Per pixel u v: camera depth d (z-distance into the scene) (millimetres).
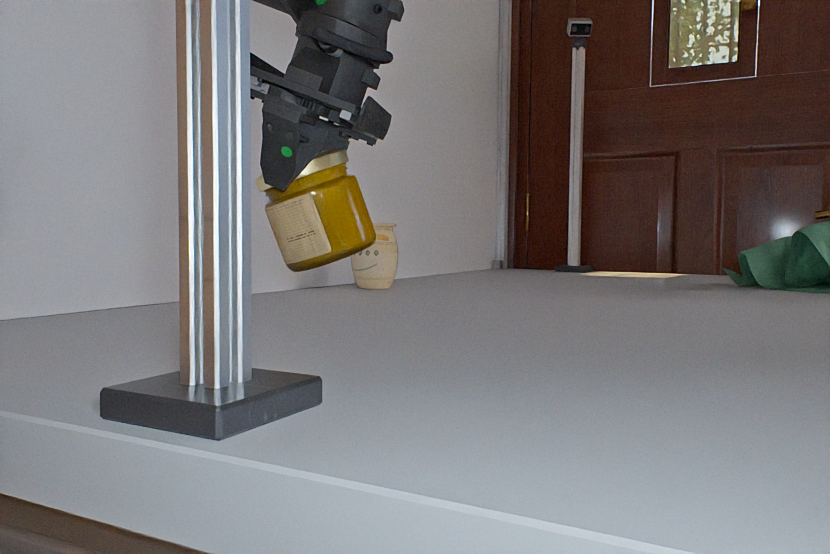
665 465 213
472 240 1365
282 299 742
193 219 262
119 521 242
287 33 846
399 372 353
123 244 647
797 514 177
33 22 566
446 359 391
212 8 252
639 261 1766
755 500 186
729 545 159
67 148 595
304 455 220
